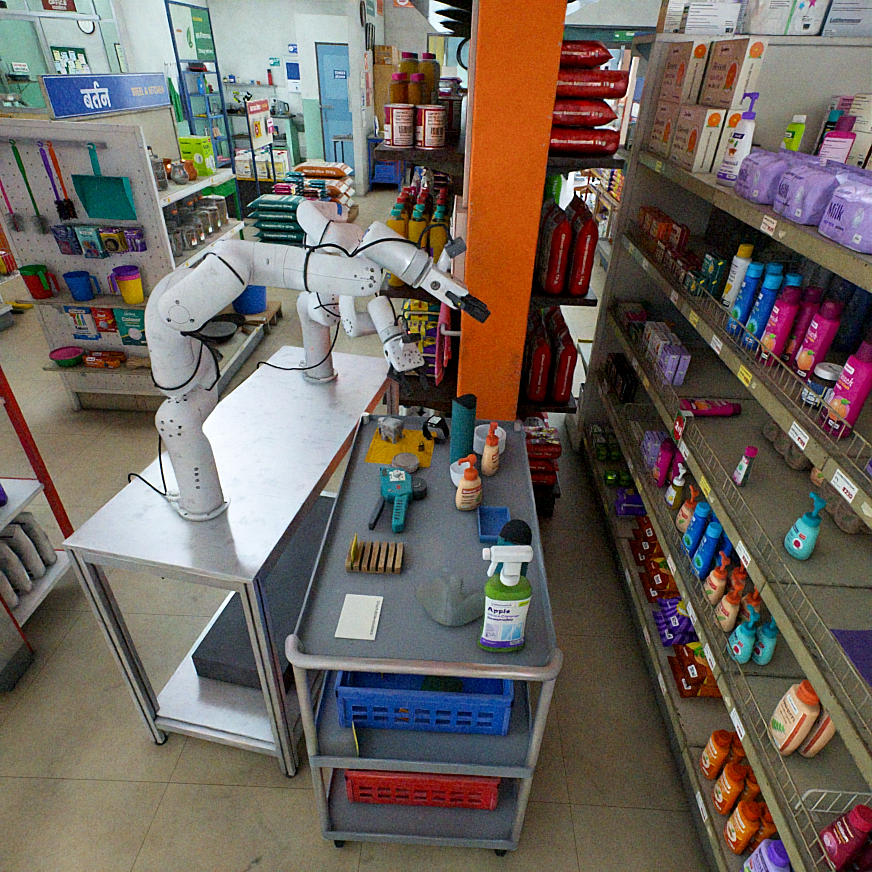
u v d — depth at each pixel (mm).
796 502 1541
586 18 10367
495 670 984
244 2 10430
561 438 3368
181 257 3231
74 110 2746
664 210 2525
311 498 1533
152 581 2358
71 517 2665
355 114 8515
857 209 1097
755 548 1382
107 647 2094
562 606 2316
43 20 10715
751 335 1438
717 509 1536
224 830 1617
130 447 3148
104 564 1346
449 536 1383
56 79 2622
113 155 2667
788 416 1237
